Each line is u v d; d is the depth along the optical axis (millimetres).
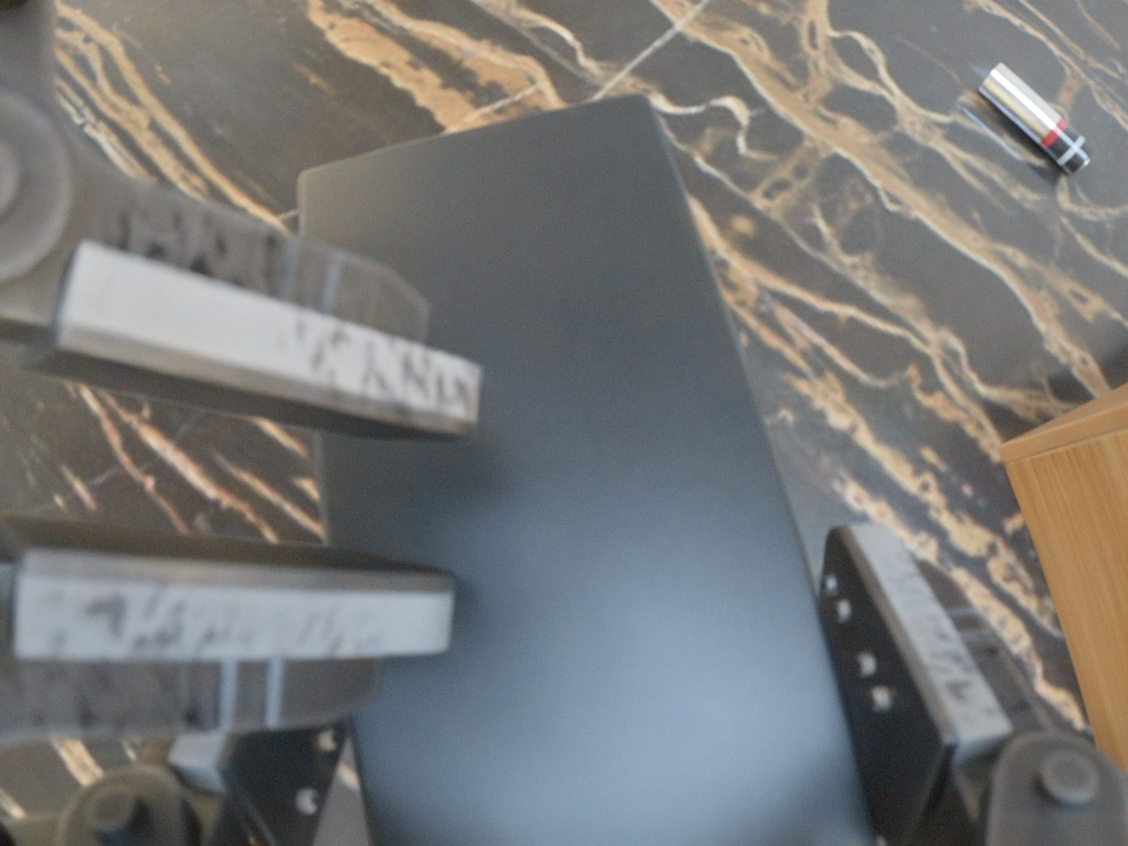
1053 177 235
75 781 192
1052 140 227
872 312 223
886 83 242
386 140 236
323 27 247
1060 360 220
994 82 230
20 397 218
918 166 234
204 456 214
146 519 209
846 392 217
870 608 74
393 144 236
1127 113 242
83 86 245
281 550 64
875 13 249
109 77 245
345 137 237
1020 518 209
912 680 62
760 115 238
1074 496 181
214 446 214
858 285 225
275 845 64
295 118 239
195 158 236
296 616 51
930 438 214
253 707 52
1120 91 245
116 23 251
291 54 245
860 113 239
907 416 216
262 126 238
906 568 76
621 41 244
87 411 217
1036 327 222
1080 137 223
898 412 216
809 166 234
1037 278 226
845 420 215
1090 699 191
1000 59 246
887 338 221
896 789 65
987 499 210
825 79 242
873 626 73
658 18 247
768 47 244
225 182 234
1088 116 241
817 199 231
